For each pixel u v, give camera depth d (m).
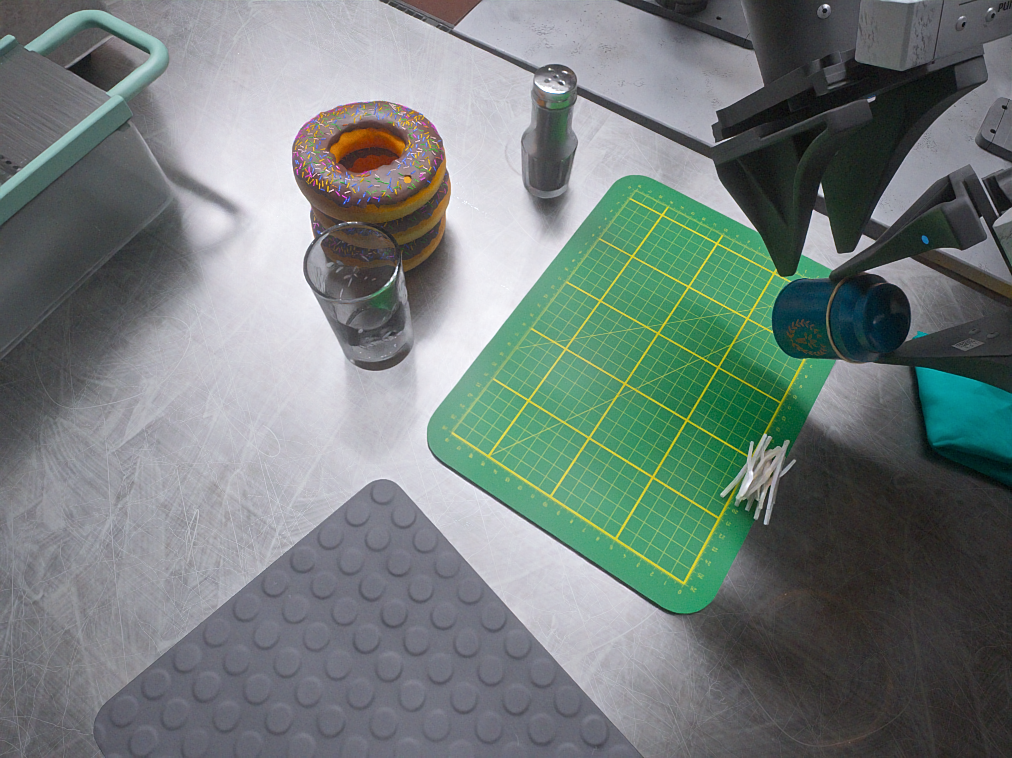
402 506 0.437
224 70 0.613
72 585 0.415
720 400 0.473
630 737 0.384
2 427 0.459
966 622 0.413
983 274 0.571
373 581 0.416
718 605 0.416
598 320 0.500
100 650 0.399
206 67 0.614
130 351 0.486
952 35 0.242
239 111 0.591
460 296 0.511
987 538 0.437
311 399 0.472
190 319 0.498
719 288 0.514
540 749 0.378
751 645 0.406
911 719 0.389
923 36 0.238
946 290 0.521
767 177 0.362
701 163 0.573
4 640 0.400
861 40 0.254
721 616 0.413
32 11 0.530
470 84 0.609
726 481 0.447
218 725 0.380
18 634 0.401
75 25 0.500
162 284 0.511
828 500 0.446
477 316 0.503
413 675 0.393
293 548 0.424
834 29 0.306
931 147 0.630
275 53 0.624
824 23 0.306
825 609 0.416
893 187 0.607
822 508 0.444
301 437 0.460
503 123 0.589
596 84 0.657
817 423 0.470
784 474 0.437
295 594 0.412
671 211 0.545
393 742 0.378
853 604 0.417
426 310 0.505
